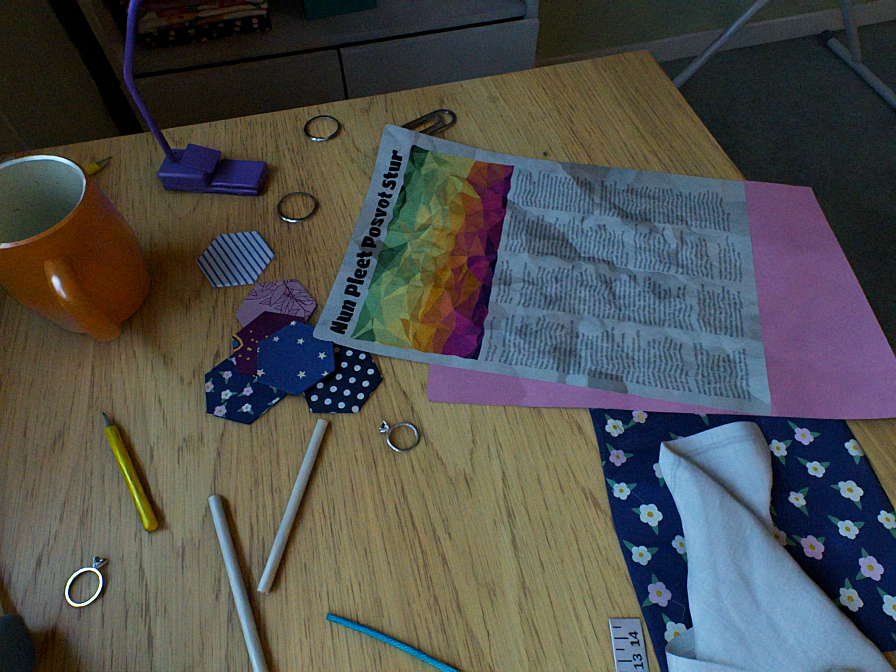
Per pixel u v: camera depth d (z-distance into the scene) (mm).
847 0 1554
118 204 481
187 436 371
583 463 357
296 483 347
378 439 367
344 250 451
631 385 383
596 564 326
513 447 363
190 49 1117
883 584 318
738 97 1708
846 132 1618
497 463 358
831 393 377
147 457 364
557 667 300
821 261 438
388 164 493
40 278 352
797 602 296
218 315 420
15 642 292
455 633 309
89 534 339
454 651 304
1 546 337
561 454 360
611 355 396
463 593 319
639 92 549
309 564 328
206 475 357
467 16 1168
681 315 412
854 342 396
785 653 288
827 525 335
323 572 326
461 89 556
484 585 321
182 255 451
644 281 429
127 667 303
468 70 1224
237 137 524
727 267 435
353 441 367
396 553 331
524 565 326
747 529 311
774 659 288
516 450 362
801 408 372
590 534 335
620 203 471
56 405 384
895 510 340
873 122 1638
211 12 1089
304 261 446
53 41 973
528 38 1198
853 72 1759
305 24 1158
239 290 432
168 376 394
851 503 340
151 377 394
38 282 354
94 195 359
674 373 387
